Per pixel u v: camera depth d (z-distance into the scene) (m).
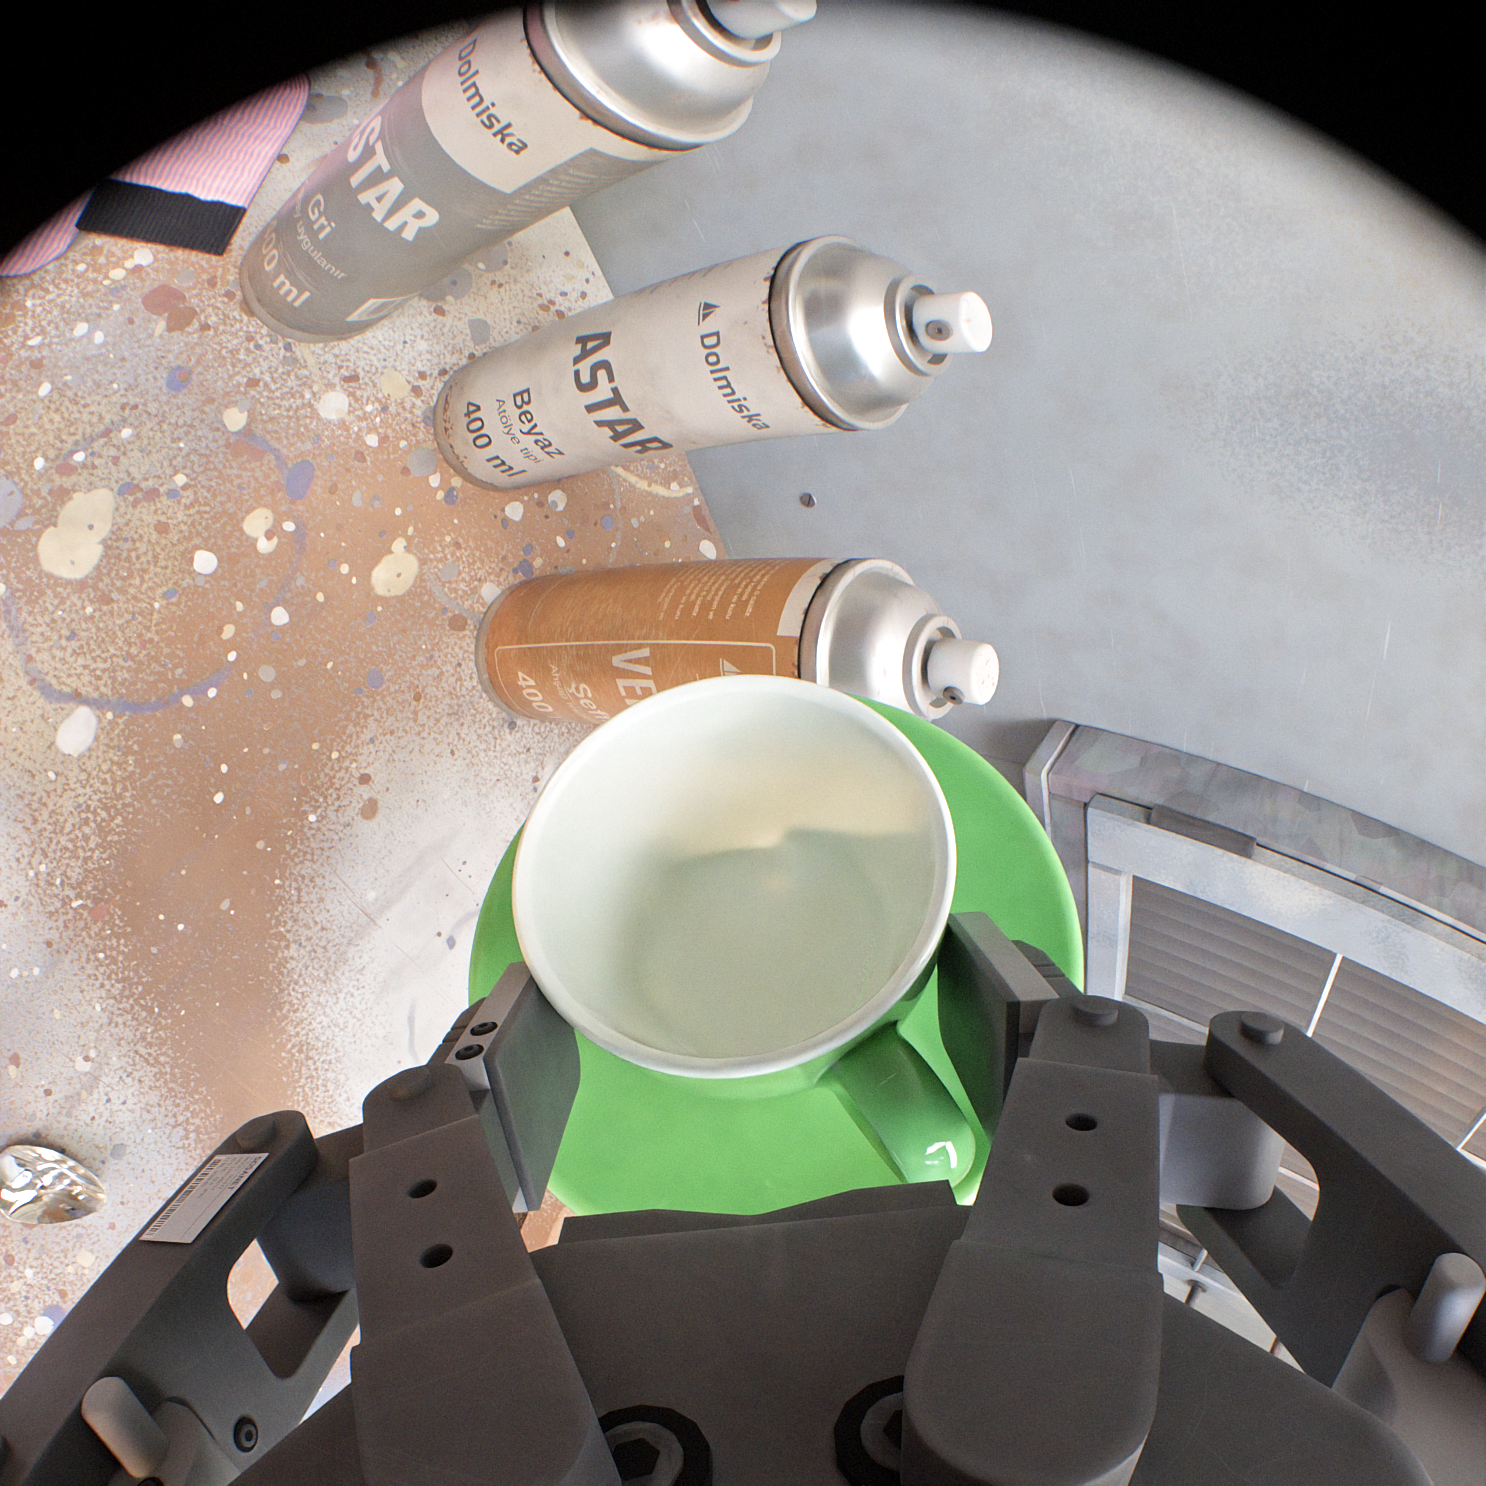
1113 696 0.306
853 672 0.199
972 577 0.292
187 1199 0.071
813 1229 0.060
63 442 0.111
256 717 0.222
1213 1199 0.082
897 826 0.121
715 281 0.128
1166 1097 0.078
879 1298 0.053
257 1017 0.276
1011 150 0.100
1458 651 0.172
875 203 0.140
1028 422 0.207
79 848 0.190
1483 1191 0.050
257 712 0.221
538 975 0.110
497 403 0.185
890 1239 0.058
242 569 0.188
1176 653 0.265
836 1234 0.059
